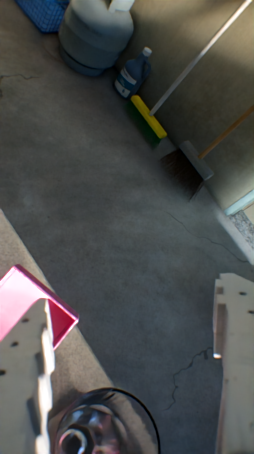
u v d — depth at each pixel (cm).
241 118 155.4
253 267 186.4
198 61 174.4
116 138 182.8
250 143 171.8
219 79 170.5
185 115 191.0
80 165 162.2
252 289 10.1
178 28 174.8
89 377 33.6
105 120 185.2
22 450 5.4
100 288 137.2
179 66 182.6
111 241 150.3
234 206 190.4
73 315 27.6
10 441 5.6
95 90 192.9
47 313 10.2
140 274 149.5
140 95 206.9
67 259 136.3
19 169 145.2
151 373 130.8
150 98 202.8
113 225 154.9
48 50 190.0
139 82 192.2
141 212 166.7
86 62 183.7
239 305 9.2
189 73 180.3
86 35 171.6
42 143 157.6
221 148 183.5
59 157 158.5
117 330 132.4
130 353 130.6
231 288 10.2
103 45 175.7
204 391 137.8
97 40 173.0
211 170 174.8
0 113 154.2
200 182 175.9
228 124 176.0
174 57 182.7
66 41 178.9
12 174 142.5
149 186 177.8
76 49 178.7
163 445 120.1
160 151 195.2
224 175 188.1
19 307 28.8
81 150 166.9
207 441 128.3
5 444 5.6
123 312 137.1
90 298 133.2
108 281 140.4
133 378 126.6
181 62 181.0
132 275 147.2
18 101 162.4
